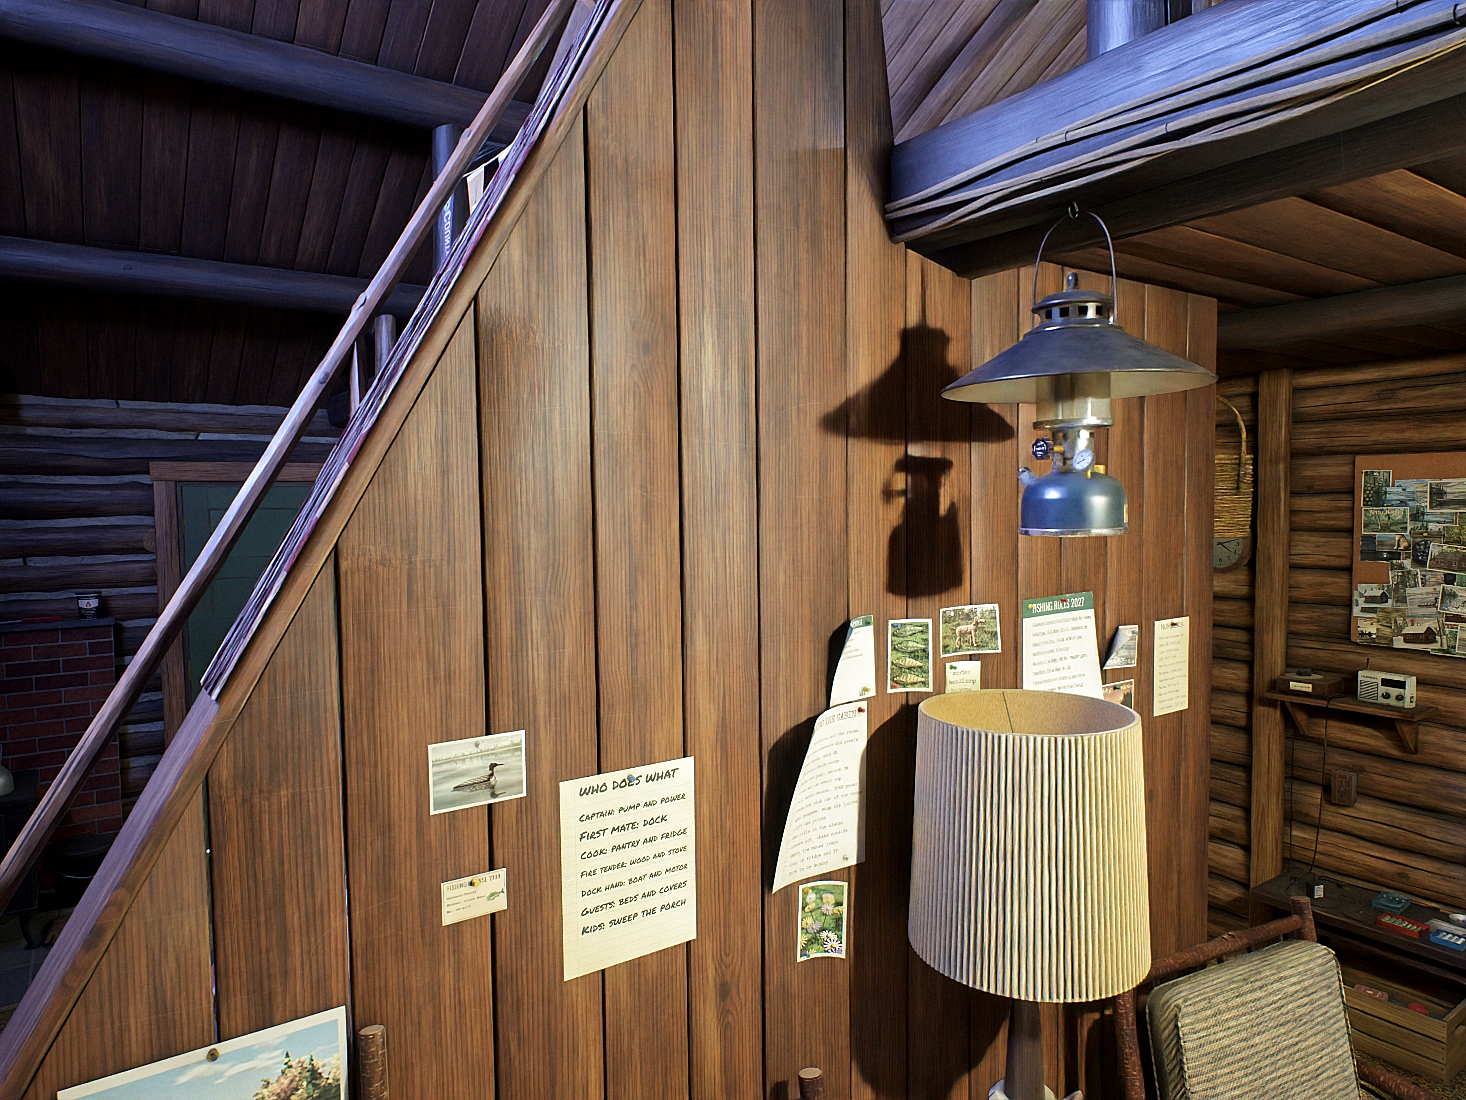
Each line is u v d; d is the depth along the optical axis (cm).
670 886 139.2
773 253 145.7
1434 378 311.6
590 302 128.5
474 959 122.4
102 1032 99.2
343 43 338.0
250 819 106.6
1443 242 173.5
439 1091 120.5
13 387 437.4
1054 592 189.2
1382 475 321.0
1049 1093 158.4
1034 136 135.1
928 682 164.8
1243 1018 182.6
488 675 122.2
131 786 472.4
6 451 438.5
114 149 347.6
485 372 120.2
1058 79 132.1
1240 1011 182.8
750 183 142.7
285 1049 109.1
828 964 158.0
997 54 436.3
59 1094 96.8
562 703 128.2
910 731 167.0
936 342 167.1
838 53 151.6
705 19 137.0
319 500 112.0
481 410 120.3
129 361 444.4
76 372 440.7
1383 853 328.8
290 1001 109.8
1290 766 352.0
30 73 314.9
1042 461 185.4
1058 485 136.5
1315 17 104.5
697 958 142.7
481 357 119.9
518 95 379.0
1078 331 133.0
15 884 156.9
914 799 158.2
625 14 128.7
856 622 158.1
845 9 152.2
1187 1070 175.6
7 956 377.9
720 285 140.3
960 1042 178.1
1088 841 138.0
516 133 372.8
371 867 114.5
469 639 120.3
